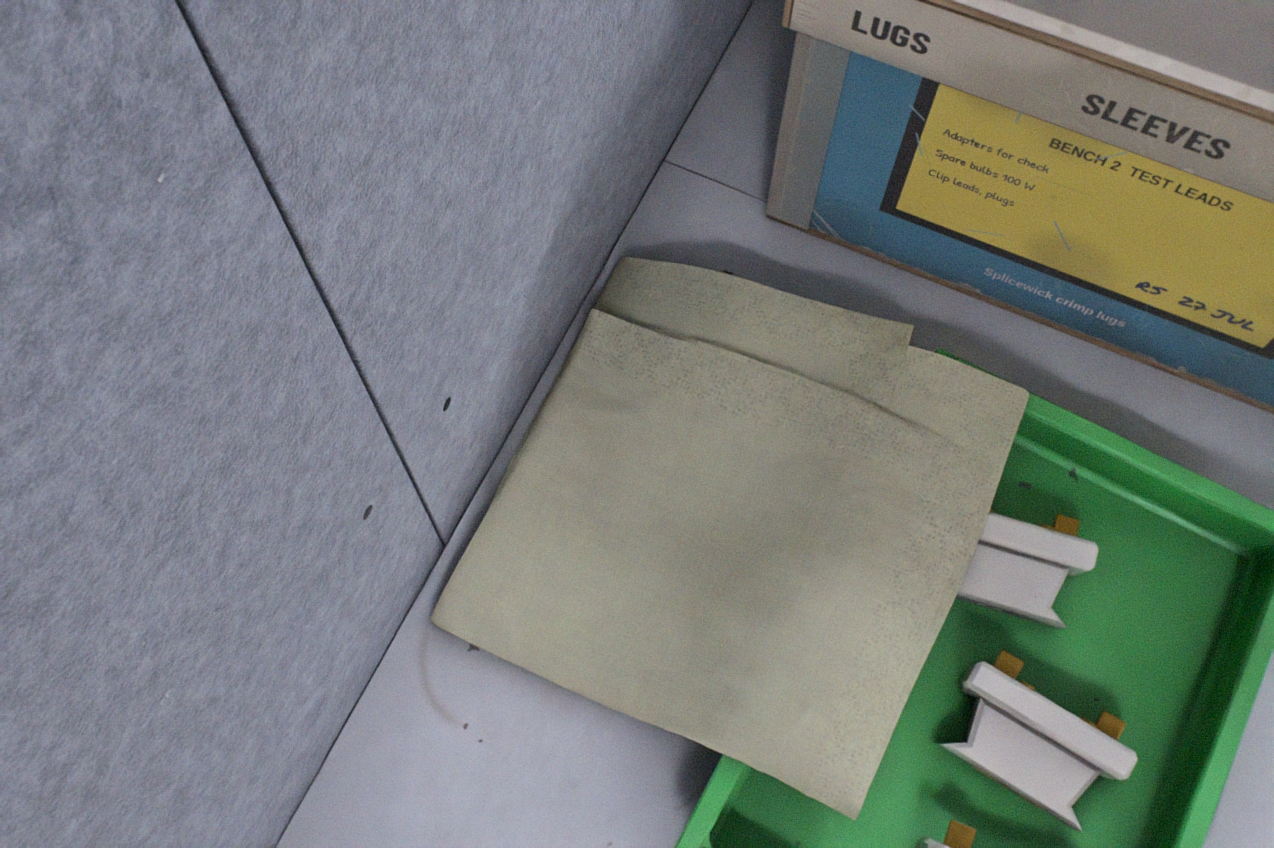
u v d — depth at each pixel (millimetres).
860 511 492
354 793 481
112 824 333
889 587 480
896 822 473
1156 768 481
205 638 340
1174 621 505
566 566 513
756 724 454
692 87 598
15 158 199
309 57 268
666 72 543
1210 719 476
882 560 484
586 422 535
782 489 506
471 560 505
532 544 515
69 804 306
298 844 473
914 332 562
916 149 496
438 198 365
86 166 216
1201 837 446
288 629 395
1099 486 528
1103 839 471
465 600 499
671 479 520
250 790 423
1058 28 410
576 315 565
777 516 502
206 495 306
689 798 480
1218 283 486
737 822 473
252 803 431
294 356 320
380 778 483
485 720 492
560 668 491
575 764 485
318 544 389
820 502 498
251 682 384
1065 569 493
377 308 357
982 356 557
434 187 359
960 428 509
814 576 481
